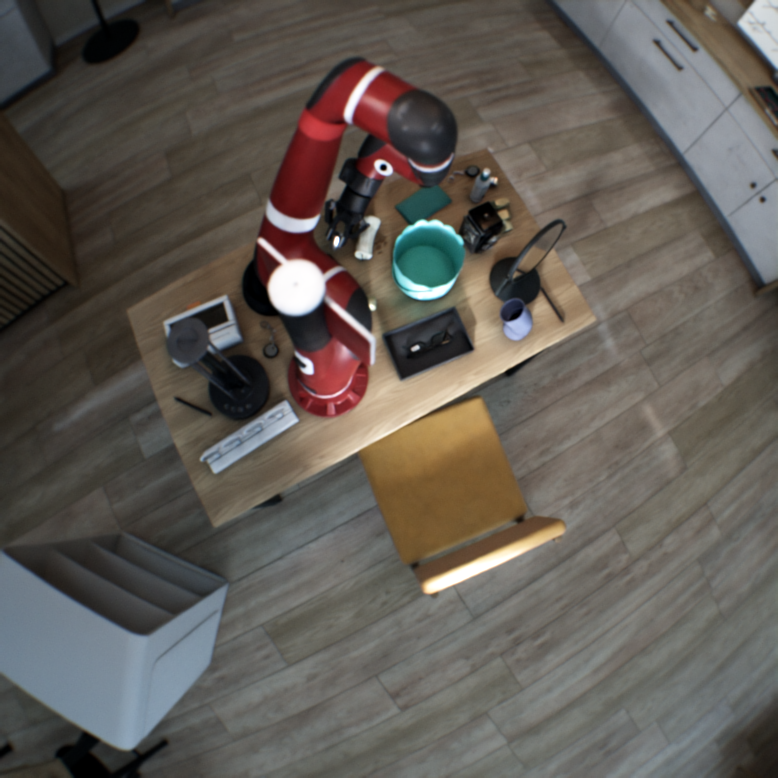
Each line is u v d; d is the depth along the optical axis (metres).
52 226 1.604
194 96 2.108
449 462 1.552
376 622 1.810
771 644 2.164
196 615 1.302
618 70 2.620
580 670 1.936
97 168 1.906
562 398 2.190
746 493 2.309
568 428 2.166
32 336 1.677
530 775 1.770
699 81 2.186
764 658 2.138
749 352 2.497
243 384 1.154
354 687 1.723
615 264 2.408
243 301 1.239
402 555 1.459
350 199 1.156
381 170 1.092
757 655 2.133
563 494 2.096
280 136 2.164
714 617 2.127
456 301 1.373
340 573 1.824
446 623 1.870
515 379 2.160
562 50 2.710
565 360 2.232
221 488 1.127
